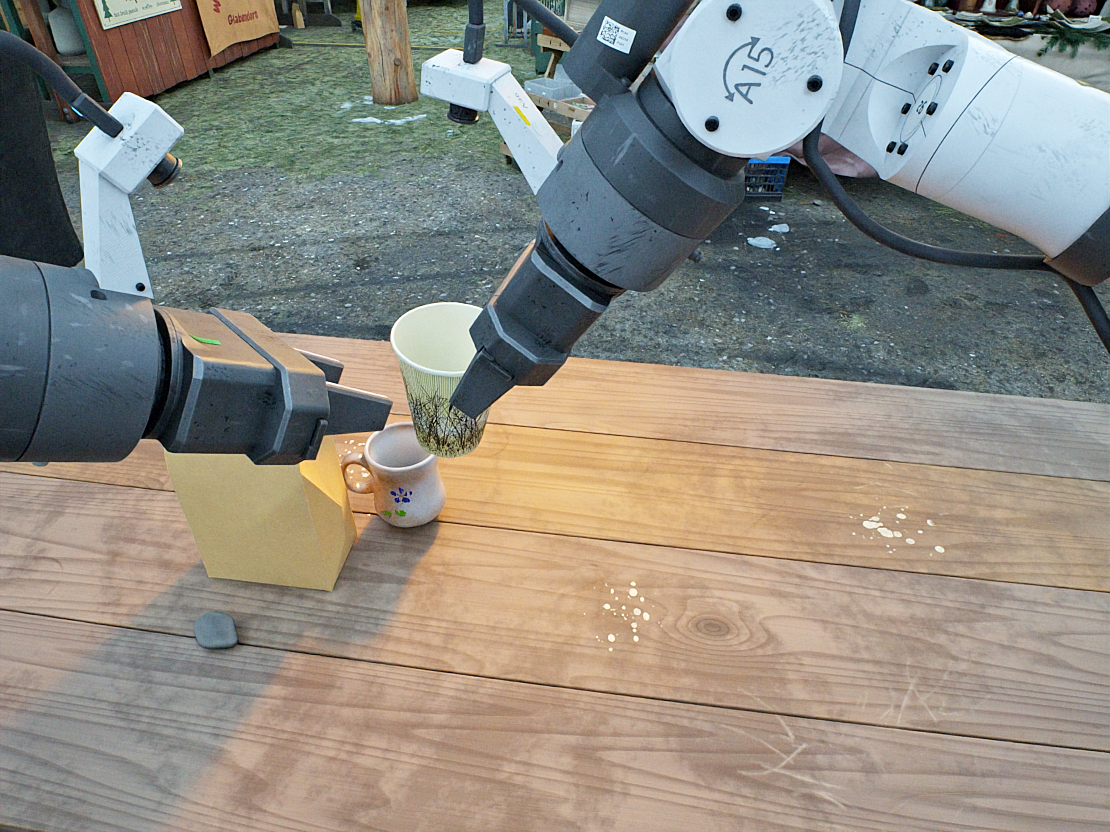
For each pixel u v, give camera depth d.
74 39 4.524
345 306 2.644
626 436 0.880
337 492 0.656
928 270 2.979
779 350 2.449
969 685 0.609
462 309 0.489
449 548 0.727
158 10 4.846
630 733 0.572
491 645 0.636
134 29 4.656
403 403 0.924
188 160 3.974
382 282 2.807
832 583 0.698
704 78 0.268
